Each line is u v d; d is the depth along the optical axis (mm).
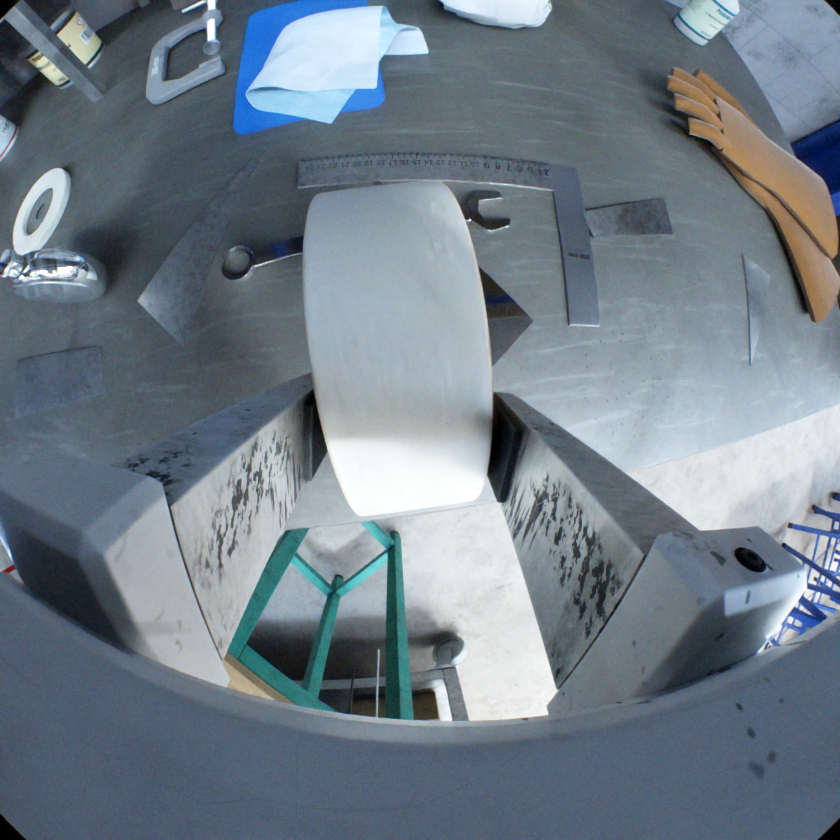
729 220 277
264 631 1194
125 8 160
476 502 276
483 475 90
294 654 1213
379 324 69
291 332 254
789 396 304
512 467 79
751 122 221
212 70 204
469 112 247
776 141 277
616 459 284
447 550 1220
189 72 213
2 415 226
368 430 75
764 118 272
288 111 229
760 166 226
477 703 1305
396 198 78
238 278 238
